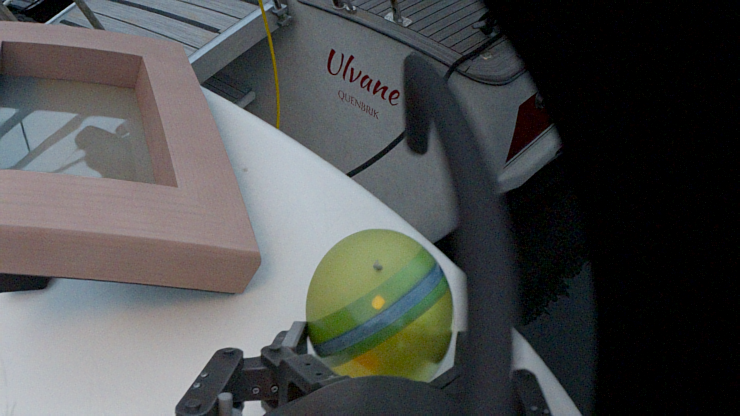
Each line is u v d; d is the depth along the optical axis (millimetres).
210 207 275
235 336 286
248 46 1339
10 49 362
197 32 1409
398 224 246
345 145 1400
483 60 714
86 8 1115
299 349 199
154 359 313
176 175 286
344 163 1449
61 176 275
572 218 1128
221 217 272
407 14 924
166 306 324
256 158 328
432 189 1098
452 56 797
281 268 285
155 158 329
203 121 320
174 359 304
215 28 1363
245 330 284
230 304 297
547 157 843
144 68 356
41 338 375
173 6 1564
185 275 279
